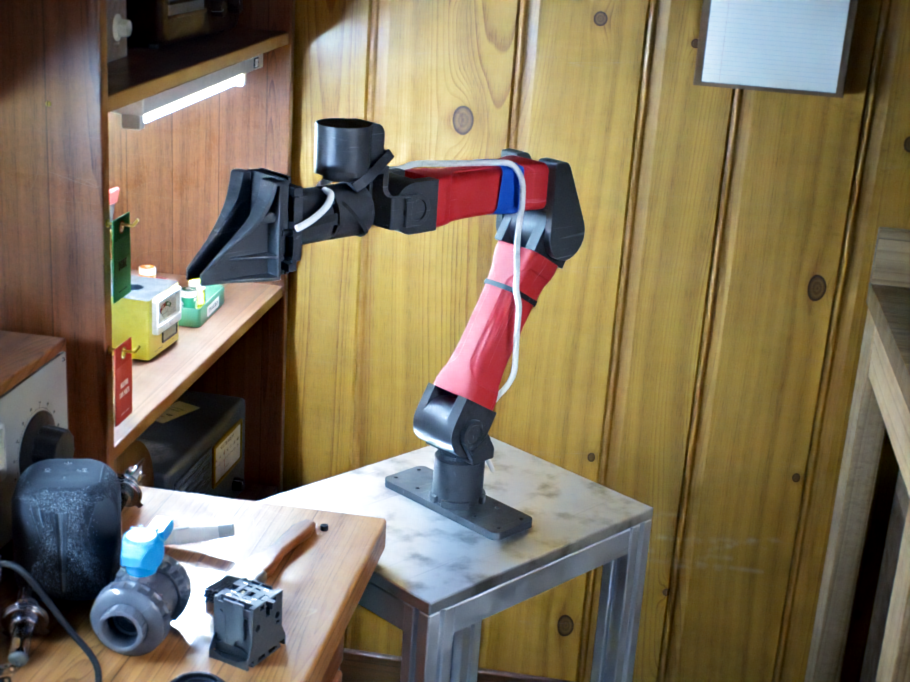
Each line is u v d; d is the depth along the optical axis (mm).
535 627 2519
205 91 1905
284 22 2188
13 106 1516
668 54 2164
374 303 2372
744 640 2460
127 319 1919
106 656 1267
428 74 2233
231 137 2261
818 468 2342
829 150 2170
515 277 1643
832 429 2313
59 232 1555
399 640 2573
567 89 2206
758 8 2085
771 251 2235
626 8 2152
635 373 2337
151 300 1914
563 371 2356
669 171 2221
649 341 2315
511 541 1647
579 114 2215
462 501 1696
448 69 2225
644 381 2339
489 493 1769
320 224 1399
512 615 2519
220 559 1454
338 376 2425
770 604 2430
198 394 2351
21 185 1544
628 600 1781
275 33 2156
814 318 2258
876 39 2112
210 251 1368
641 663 2508
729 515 2390
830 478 2340
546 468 1856
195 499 1585
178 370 1918
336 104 2273
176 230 2327
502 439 2414
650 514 1760
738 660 2475
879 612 2161
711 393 2328
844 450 2292
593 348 2335
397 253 2336
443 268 2332
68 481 1309
